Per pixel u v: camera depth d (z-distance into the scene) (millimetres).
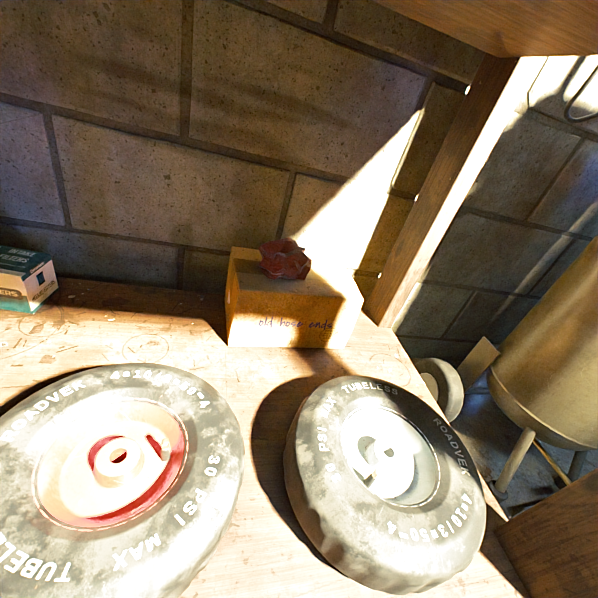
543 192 732
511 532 392
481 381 1037
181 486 288
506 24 345
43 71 448
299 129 553
